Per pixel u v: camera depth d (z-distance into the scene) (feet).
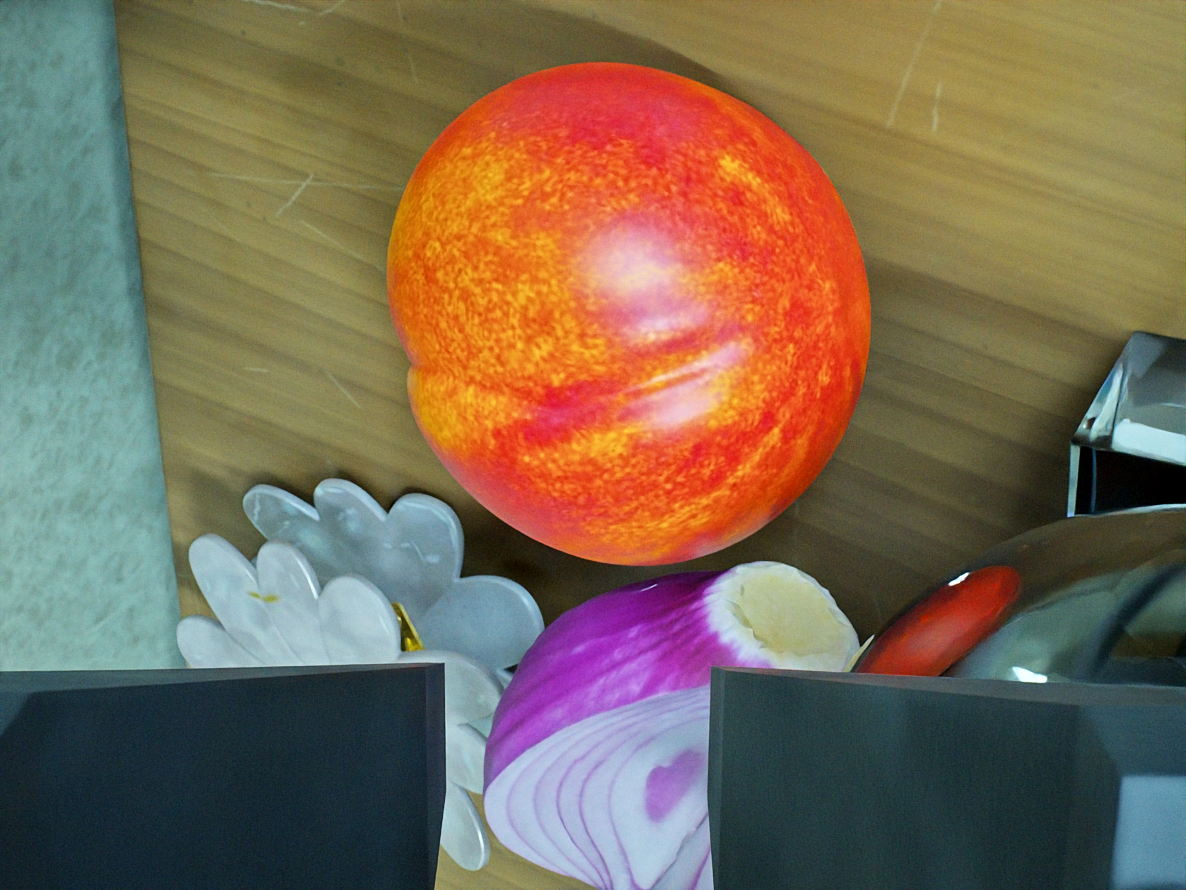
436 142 0.898
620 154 0.841
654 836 1.092
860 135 0.944
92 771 0.240
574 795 1.054
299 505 1.286
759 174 0.856
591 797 1.054
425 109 1.067
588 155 0.842
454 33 1.029
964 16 0.882
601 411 0.844
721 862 0.421
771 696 0.372
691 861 1.087
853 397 0.908
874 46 0.913
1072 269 0.927
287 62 1.097
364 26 1.055
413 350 0.890
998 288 0.953
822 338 0.865
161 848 0.264
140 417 1.476
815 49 0.929
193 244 1.219
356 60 1.071
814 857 0.342
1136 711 0.220
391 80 1.067
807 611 0.995
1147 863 0.205
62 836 0.231
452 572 1.251
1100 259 0.917
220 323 1.247
